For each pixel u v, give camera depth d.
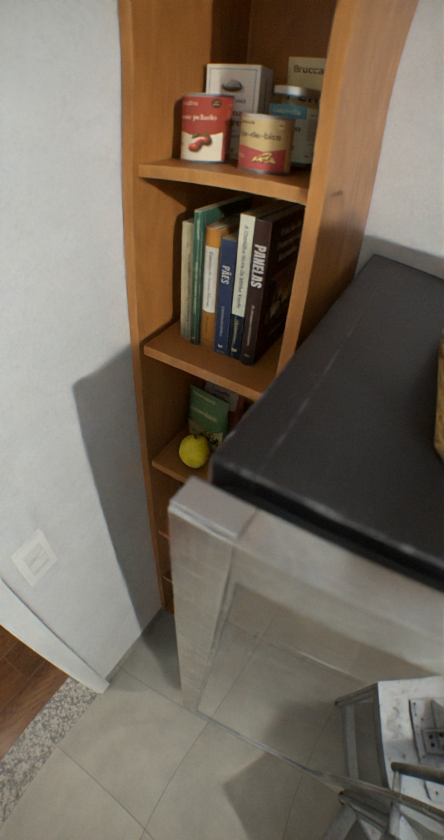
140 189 0.524
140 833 1.029
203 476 0.904
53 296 0.508
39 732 1.216
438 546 0.241
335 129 0.338
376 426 0.327
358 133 0.415
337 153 0.373
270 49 0.531
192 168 0.465
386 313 0.486
